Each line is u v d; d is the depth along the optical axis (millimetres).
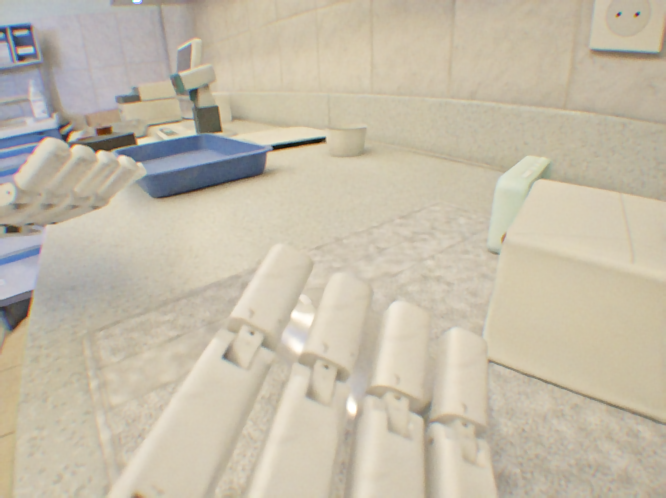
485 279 249
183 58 901
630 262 120
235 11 1136
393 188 460
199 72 775
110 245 338
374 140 743
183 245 331
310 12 819
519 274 149
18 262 1504
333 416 72
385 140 716
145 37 1908
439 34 561
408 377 87
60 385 175
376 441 71
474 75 536
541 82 455
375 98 701
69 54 1714
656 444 124
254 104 1167
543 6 416
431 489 73
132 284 270
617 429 133
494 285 161
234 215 396
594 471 119
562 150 441
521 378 166
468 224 338
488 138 527
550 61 435
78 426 152
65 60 1713
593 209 165
